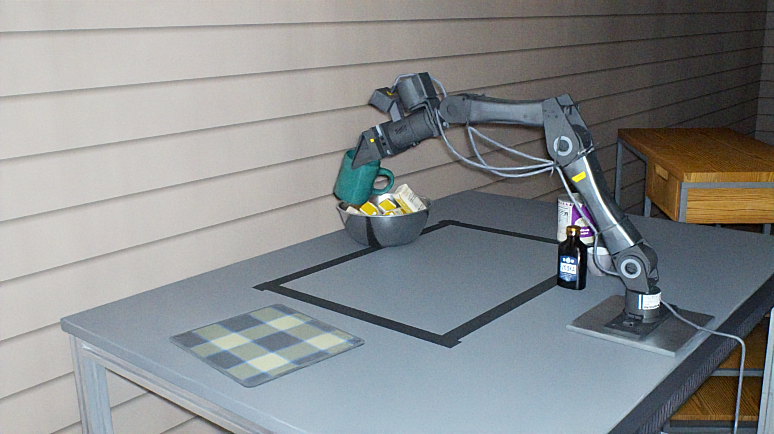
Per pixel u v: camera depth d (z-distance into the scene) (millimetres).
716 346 1401
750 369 2746
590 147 1472
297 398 1241
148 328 1540
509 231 2169
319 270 1872
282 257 1982
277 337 1473
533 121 1492
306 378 1310
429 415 1178
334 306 1634
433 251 2002
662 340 1400
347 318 1568
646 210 3076
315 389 1270
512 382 1278
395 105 1662
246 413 1228
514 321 1532
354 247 2053
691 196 2618
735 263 1849
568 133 1449
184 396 1376
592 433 1116
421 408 1200
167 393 1398
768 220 2618
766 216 2615
